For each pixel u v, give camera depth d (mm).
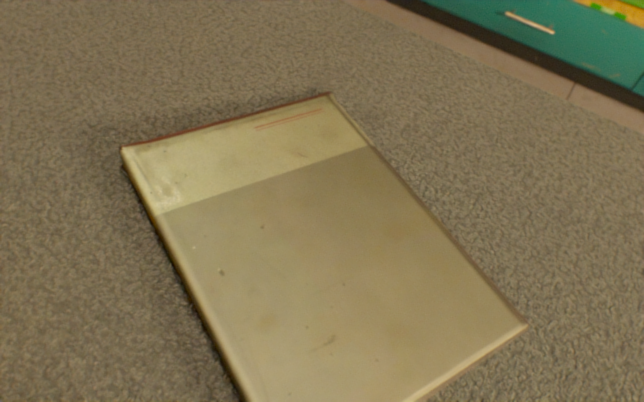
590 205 390
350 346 284
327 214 341
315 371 272
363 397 268
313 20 498
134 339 295
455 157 406
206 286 293
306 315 292
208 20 482
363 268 319
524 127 435
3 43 435
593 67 1650
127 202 351
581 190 398
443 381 284
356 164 375
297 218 334
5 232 328
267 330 282
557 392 300
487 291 324
